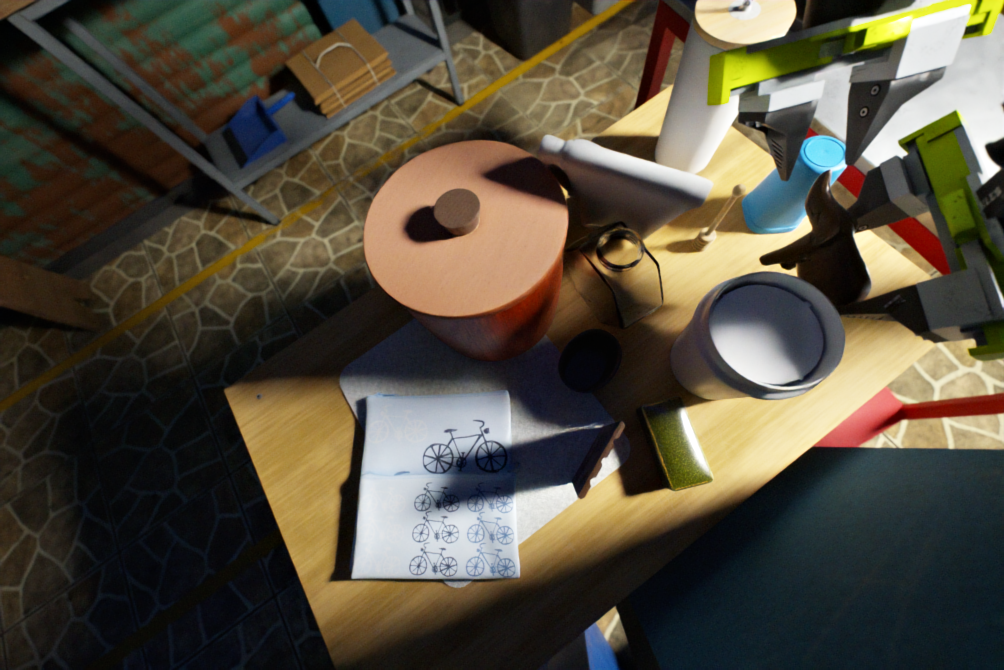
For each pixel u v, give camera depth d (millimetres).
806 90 251
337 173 1623
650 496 376
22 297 1317
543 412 412
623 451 389
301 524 410
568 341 436
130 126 1407
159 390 1401
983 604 179
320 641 1077
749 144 487
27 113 1231
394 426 416
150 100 1384
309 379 463
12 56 1127
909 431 1053
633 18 1685
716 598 315
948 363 1093
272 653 1083
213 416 1340
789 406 385
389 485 392
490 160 315
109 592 1195
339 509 410
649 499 375
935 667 170
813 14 243
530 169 307
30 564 1257
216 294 1505
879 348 391
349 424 439
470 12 1838
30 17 821
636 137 513
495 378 431
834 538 284
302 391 459
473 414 410
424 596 374
